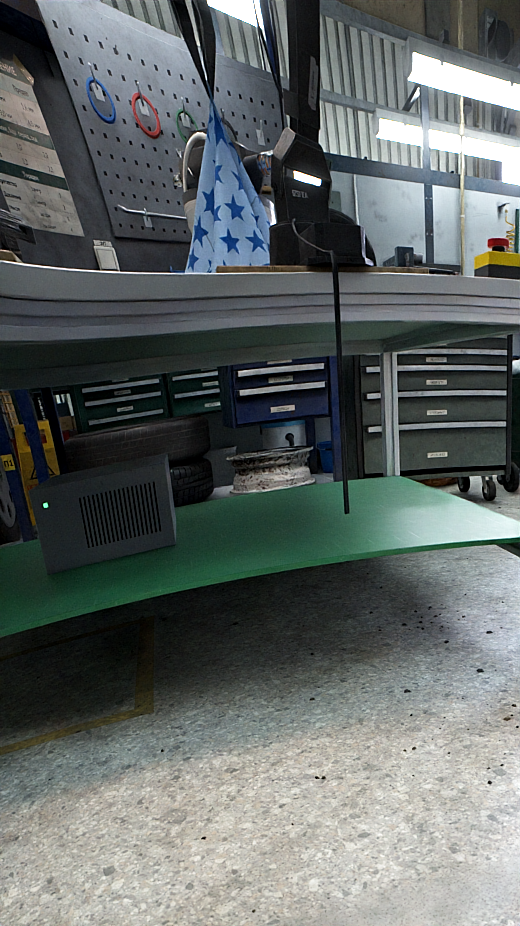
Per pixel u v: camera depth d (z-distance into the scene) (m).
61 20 1.773
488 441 2.694
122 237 2.005
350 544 1.265
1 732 1.202
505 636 1.496
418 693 1.259
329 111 4.725
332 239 0.812
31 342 0.766
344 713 1.198
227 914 0.795
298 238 0.859
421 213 3.527
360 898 0.820
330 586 1.830
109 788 1.018
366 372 2.300
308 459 2.758
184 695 1.281
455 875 0.854
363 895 0.824
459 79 3.006
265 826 0.933
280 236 0.885
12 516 2.177
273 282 0.824
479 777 1.030
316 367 2.076
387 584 1.829
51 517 1.228
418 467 2.652
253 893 0.825
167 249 2.075
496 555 2.088
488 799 0.984
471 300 0.950
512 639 1.482
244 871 0.857
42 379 1.506
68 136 1.863
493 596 1.733
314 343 1.733
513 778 1.029
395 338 1.700
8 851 0.890
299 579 1.903
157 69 1.859
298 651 1.439
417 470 2.821
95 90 1.835
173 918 0.788
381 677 1.319
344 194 3.325
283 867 0.864
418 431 2.556
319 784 1.016
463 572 1.921
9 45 1.770
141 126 1.877
